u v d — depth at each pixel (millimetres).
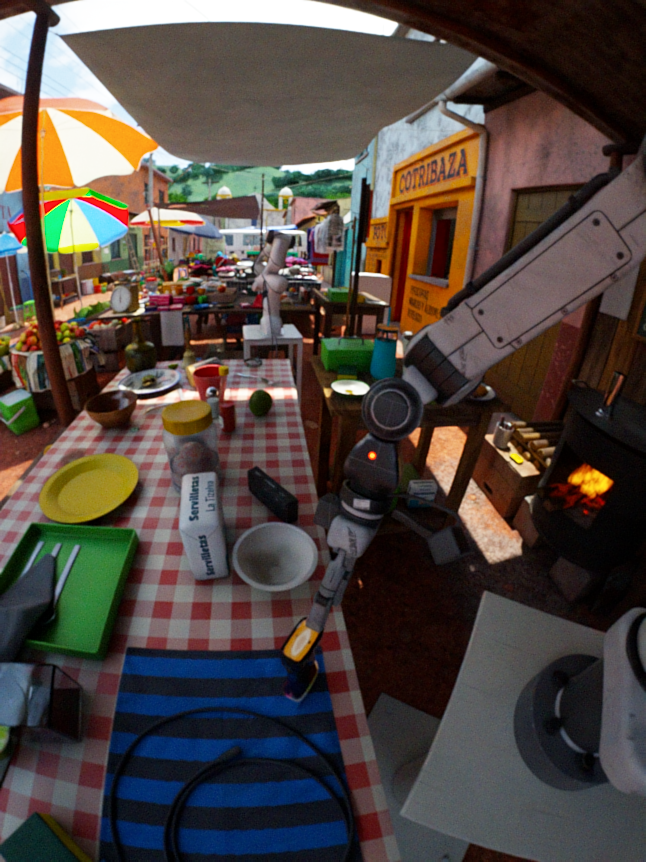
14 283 5664
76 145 2511
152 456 740
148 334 2566
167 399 1010
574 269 145
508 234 2577
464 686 317
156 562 485
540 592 1190
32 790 149
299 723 295
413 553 1424
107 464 676
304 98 1564
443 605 1176
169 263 4024
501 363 2933
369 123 2130
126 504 592
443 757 242
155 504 603
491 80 1850
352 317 2754
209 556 441
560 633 363
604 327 1496
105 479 642
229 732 276
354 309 2720
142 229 13607
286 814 200
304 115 1833
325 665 366
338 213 4490
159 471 694
